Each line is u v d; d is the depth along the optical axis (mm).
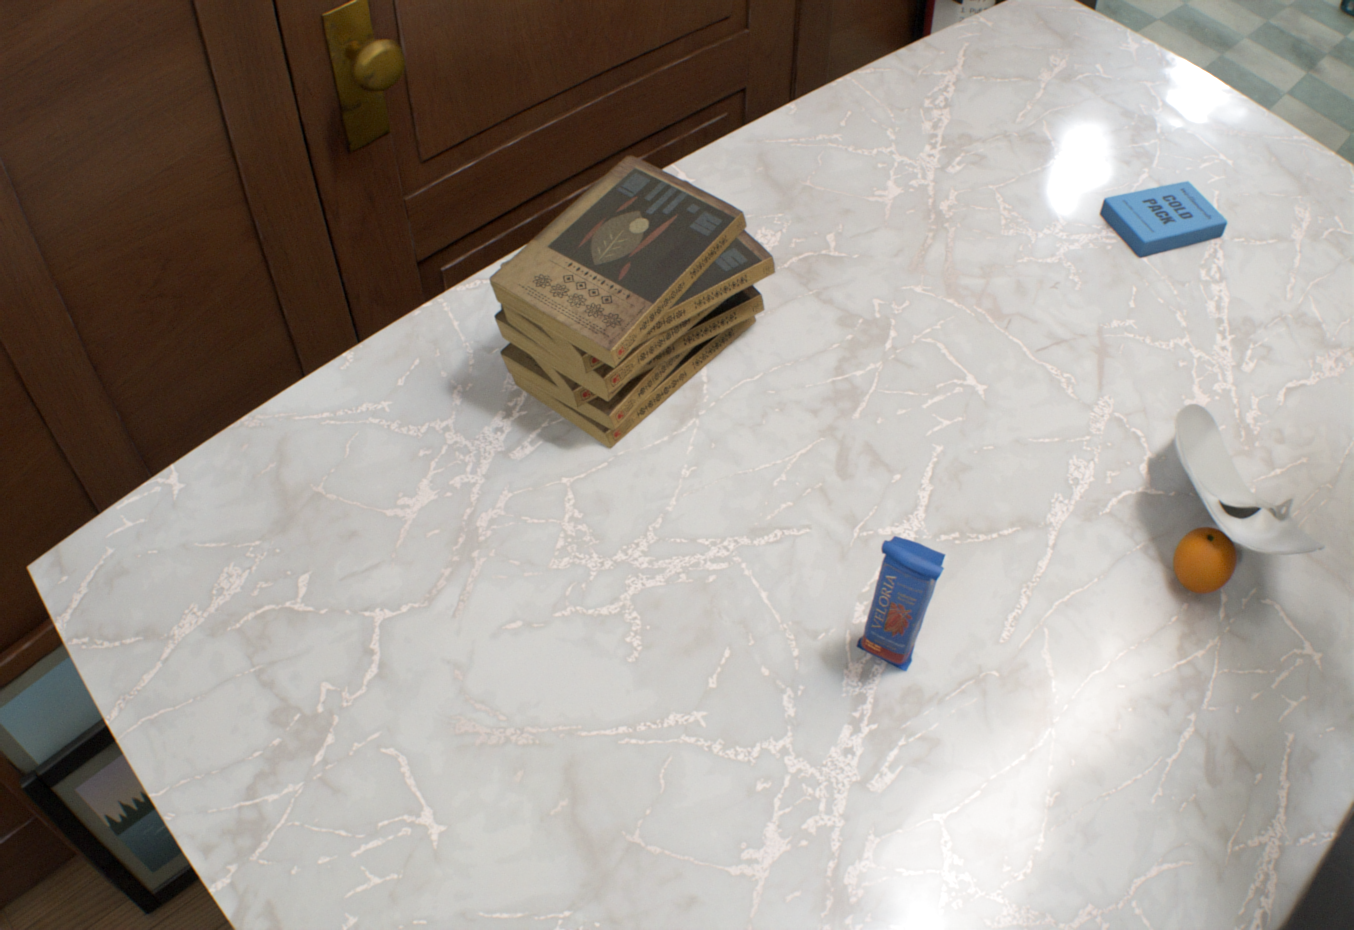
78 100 767
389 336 908
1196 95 1167
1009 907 601
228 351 1060
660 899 616
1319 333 905
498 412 853
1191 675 692
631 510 793
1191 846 613
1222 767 646
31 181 778
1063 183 1035
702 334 847
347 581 759
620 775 668
